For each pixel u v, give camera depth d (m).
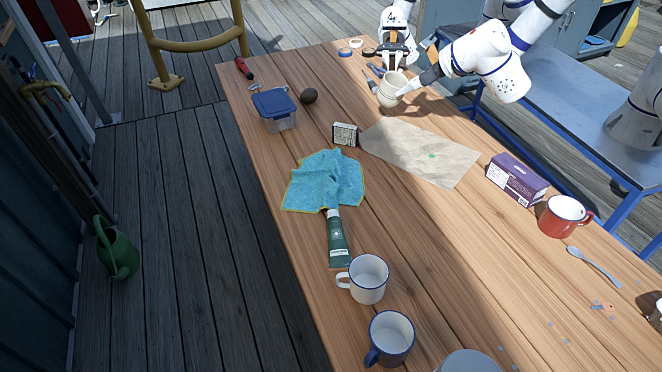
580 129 1.278
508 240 0.946
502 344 0.759
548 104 1.395
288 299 1.673
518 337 0.769
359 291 0.794
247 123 1.355
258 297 1.685
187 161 2.394
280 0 4.576
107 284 1.756
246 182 2.235
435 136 1.265
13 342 1.203
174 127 2.672
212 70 3.291
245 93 1.509
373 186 1.101
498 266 0.892
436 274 0.881
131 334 1.577
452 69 1.039
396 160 1.181
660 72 1.075
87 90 2.513
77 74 2.426
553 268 0.884
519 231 0.966
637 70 3.080
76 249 1.883
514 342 0.762
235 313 1.632
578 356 0.738
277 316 1.617
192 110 2.829
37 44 2.092
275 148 1.245
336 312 0.819
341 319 0.807
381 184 1.106
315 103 1.440
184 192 2.188
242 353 1.507
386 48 1.361
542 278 0.867
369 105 1.419
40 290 1.436
